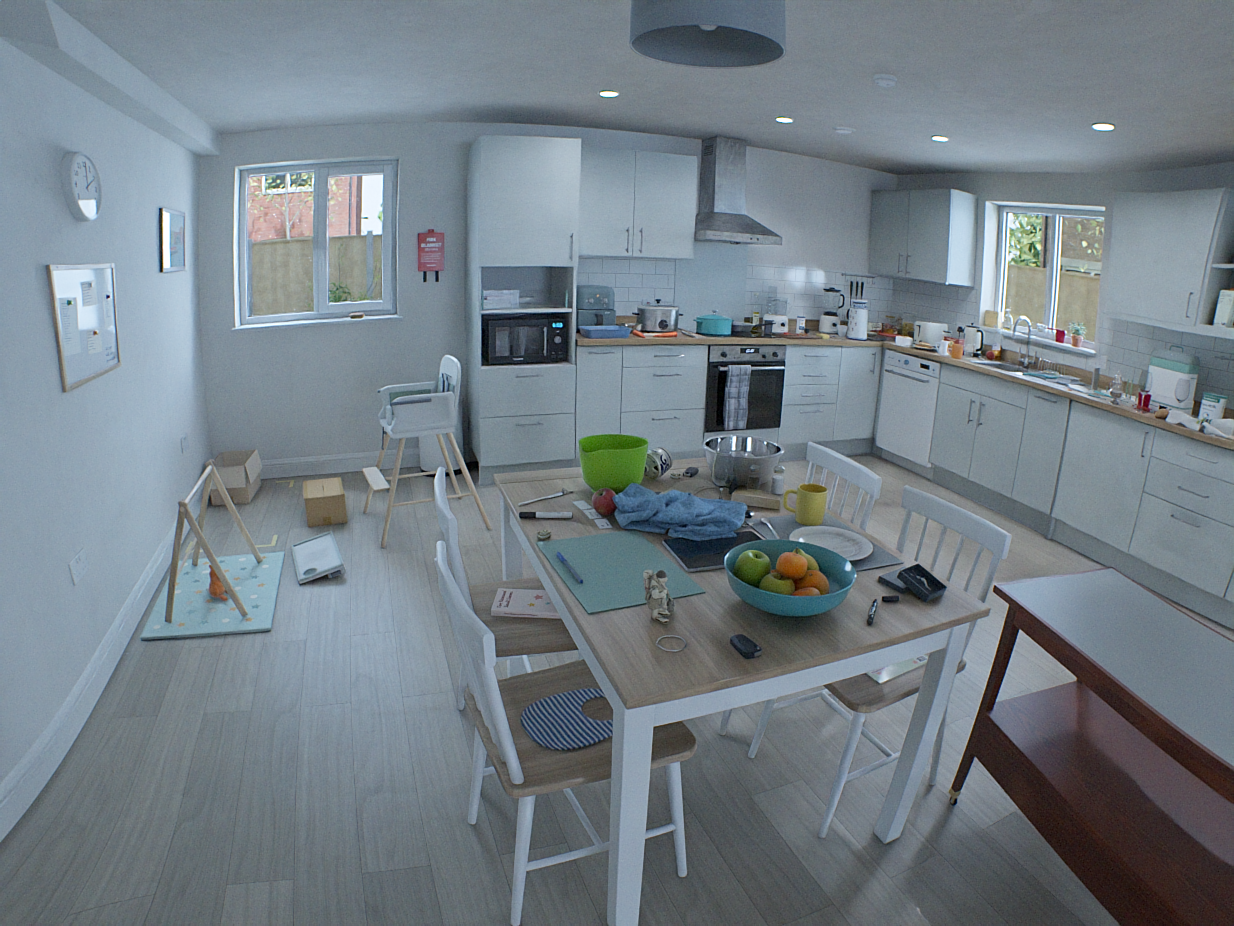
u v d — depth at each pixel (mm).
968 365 4132
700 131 4314
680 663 1166
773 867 1539
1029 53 1842
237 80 2450
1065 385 3510
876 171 5190
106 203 2180
